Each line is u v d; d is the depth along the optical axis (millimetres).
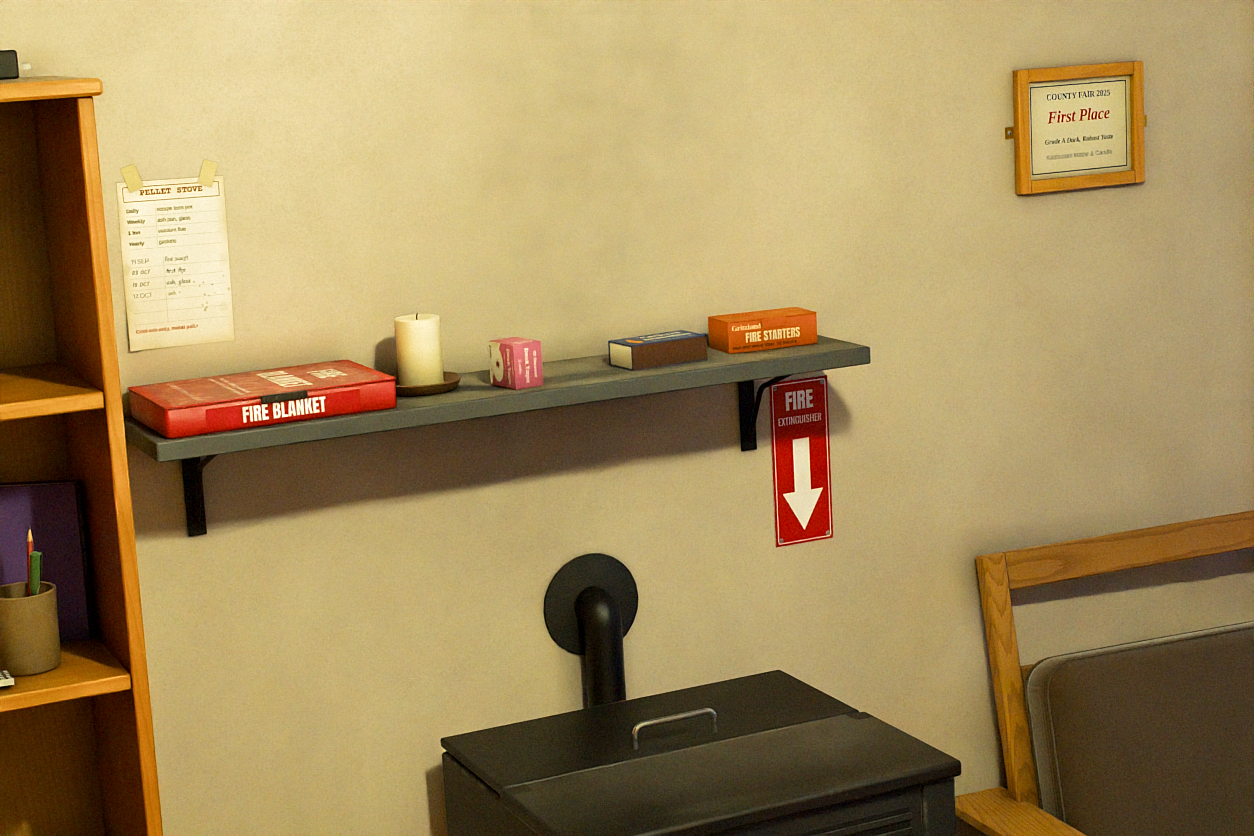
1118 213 3515
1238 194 3615
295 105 2911
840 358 3076
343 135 2945
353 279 2978
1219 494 3683
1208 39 3546
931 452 3422
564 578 3169
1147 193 3535
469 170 3029
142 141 2830
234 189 2891
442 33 2986
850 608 3395
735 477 3276
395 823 3112
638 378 2945
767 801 2740
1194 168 3569
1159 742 3411
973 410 3445
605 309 3147
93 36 2786
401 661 3083
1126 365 3563
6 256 2751
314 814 3057
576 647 3192
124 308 2849
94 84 2478
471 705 3139
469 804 2965
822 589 3369
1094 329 3526
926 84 3328
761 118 3214
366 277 2985
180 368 2891
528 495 3133
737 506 3284
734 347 3096
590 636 3148
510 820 2825
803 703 3106
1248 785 3462
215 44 2854
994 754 3553
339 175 2950
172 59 2833
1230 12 3558
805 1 3220
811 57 3237
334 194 2950
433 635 3099
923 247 3365
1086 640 3603
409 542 3064
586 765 2904
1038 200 3445
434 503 3073
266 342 2937
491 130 3035
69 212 2603
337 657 3041
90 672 2619
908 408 3392
